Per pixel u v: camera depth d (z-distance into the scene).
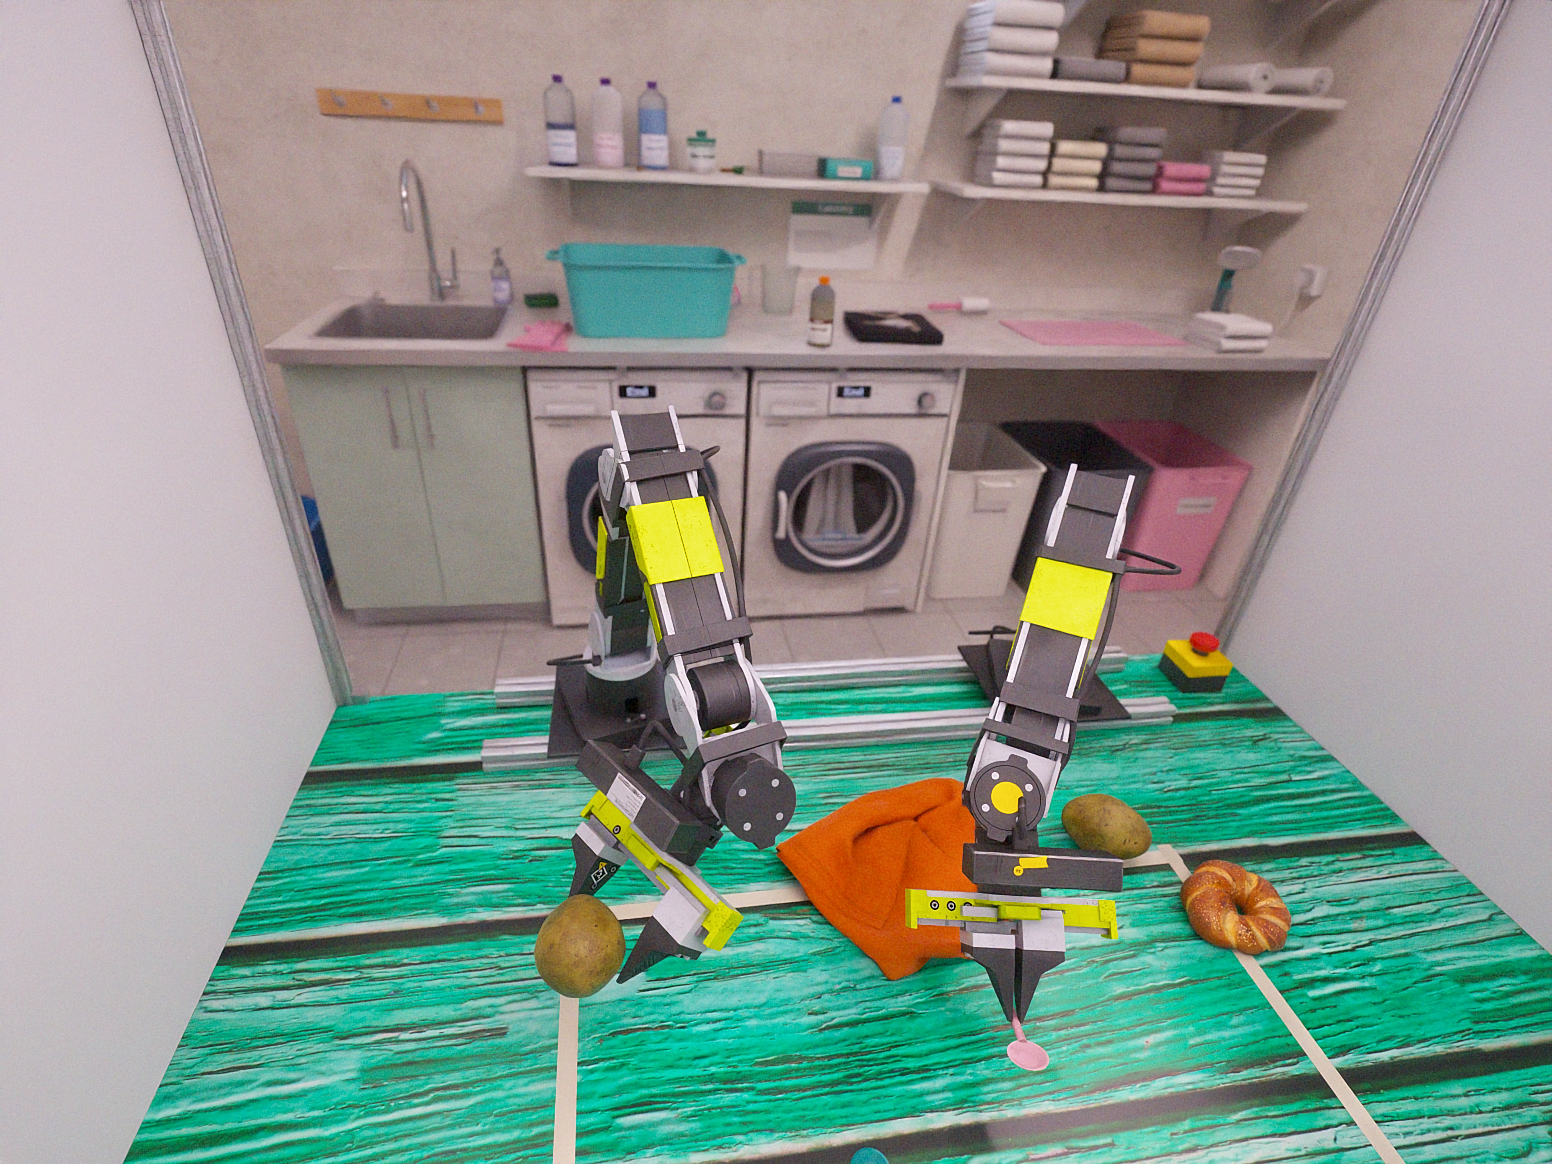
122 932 0.627
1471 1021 0.774
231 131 2.220
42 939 0.544
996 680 1.129
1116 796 1.013
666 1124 0.660
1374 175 2.302
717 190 2.486
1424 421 0.957
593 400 2.148
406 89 2.231
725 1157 0.641
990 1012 0.758
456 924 0.810
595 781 0.635
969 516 2.621
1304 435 1.109
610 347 2.092
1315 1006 0.779
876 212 2.528
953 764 1.049
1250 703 1.195
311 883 0.844
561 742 0.996
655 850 0.650
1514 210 0.852
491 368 2.086
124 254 0.660
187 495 0.741
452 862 0.876
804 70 2.354
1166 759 1.078
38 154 0.567
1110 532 0.765
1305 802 1.021
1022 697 0.744
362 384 2.058
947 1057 0.719
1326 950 0.834
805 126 2.431
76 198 0.605
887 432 2.337
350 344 1.995
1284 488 1.141
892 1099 0.686
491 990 0.752
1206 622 2.763
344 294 2.461
